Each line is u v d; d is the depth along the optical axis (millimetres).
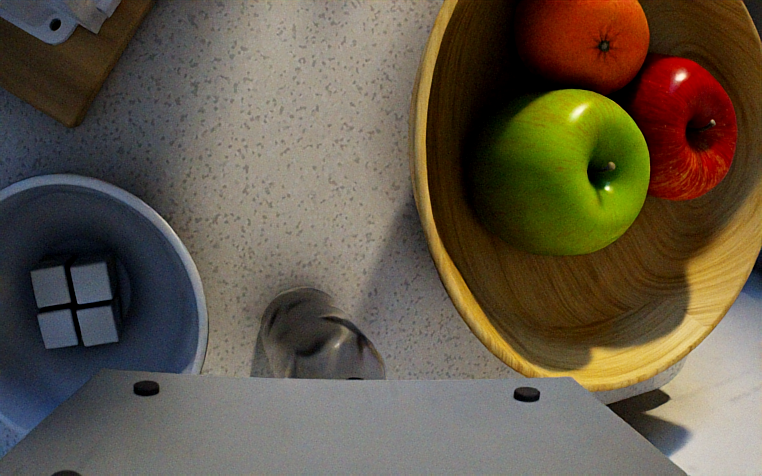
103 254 213
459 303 209
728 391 396
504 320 254
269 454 94
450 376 303
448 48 231
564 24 212
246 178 242
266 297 257
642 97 232
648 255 304
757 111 265
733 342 491
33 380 205
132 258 222
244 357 260
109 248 220
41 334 214
